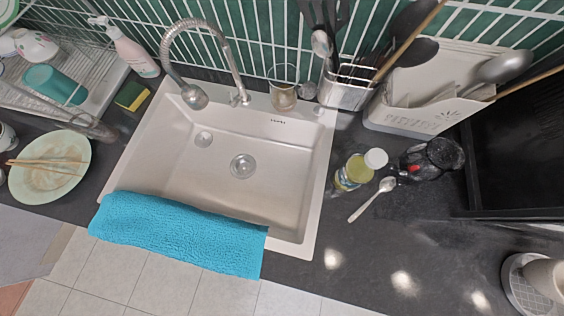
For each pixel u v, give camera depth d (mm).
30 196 510
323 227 491
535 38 361
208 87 640
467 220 491
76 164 551
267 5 423
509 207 390
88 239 1293
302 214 658
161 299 1172
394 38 385
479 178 464
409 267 458
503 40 377
